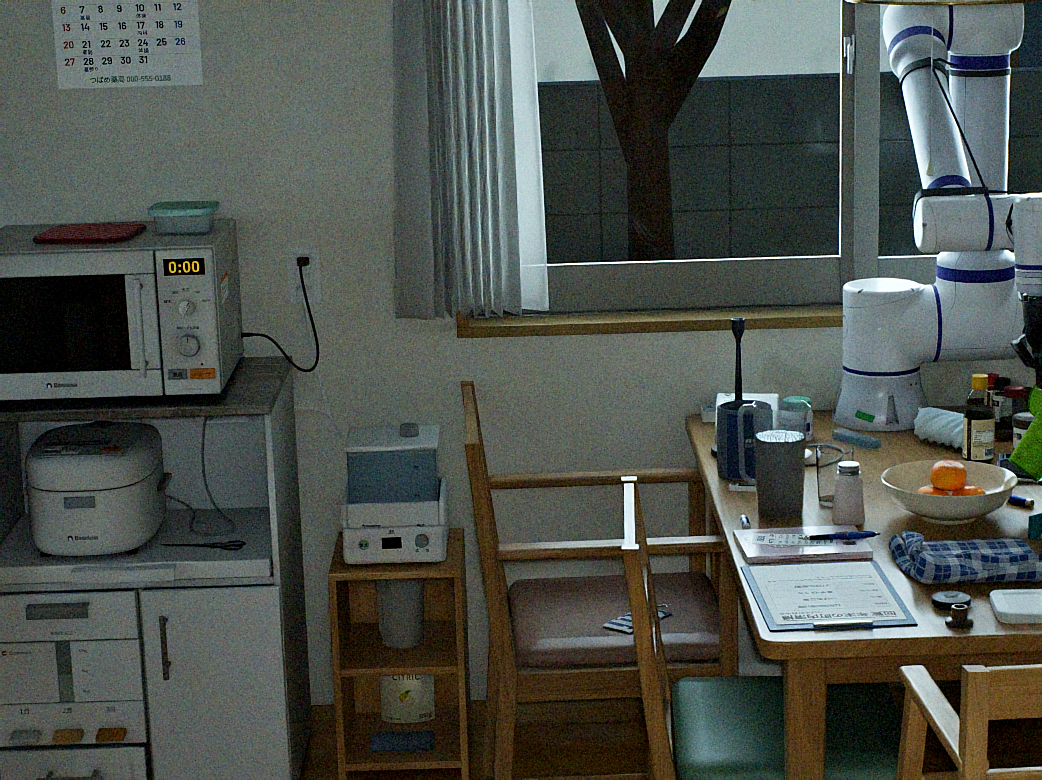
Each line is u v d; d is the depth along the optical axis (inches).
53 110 172.70
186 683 165.38
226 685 165.44
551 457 179.71
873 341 169.78
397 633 179.41
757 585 134.10
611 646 154.73
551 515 180.90
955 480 145.84
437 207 170.23
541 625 158.85
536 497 180.52
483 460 168.36
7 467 173.76
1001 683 108.53
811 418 167.97
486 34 169.13
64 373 160.99
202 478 178.96
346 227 175.07
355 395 178.36
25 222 174.80
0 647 164.64
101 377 161.07
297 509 178.03
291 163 173.82
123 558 165.26
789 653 124.64
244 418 176.70
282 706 165.87
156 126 173.05
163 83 172.12
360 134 173.31
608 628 157.78
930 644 124.57
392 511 169.53
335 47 171.68
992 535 143.11
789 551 139.54
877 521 146.97
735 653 153.35
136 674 165.23
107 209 174.60
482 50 169.54
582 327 176.66
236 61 171.88
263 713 166.00
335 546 176.54
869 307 169.28
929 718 115.34
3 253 159.85
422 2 166.14
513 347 177.50
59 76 171.93
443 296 171.73
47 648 164.69
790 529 144.20
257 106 172.73
